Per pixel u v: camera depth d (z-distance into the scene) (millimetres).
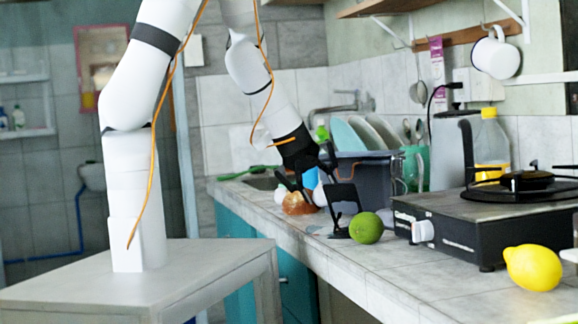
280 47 2919
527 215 1060
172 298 1055
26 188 4045
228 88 2860
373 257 1230
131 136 1263
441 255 1201
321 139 2880
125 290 1096
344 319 1463
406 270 1123
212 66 2848
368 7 1954
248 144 2866
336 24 2831
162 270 1212
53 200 4089
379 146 2093
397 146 2113
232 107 2869
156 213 1236
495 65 1593
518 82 1630
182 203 4293
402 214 1273
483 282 1017
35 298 1091
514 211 1064
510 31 1626
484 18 1760
